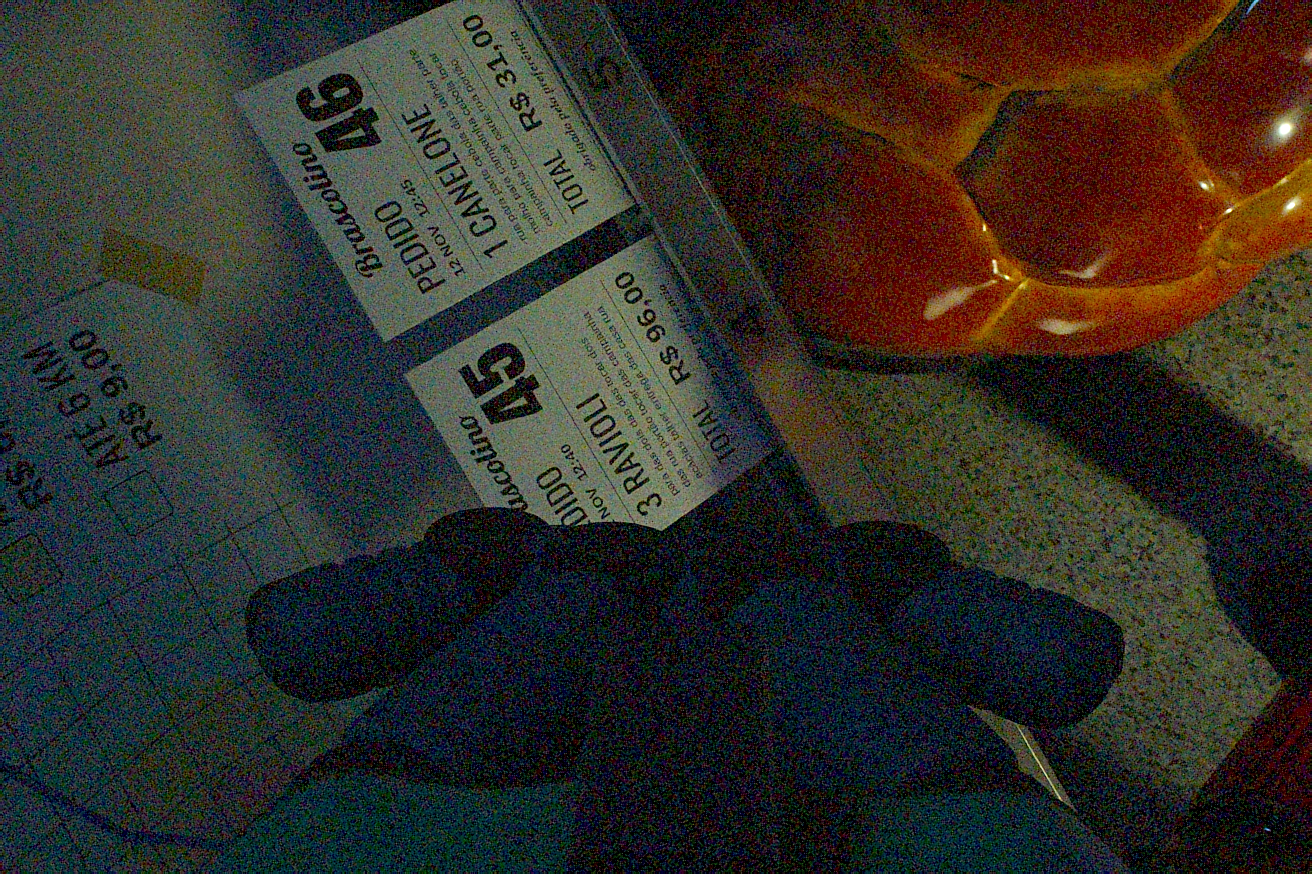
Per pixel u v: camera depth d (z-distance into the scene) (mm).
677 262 510
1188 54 413
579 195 505
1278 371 528
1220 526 567
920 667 187
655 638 140
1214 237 445
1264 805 441
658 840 116
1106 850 157
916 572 208
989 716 535
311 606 199
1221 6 408
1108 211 439
